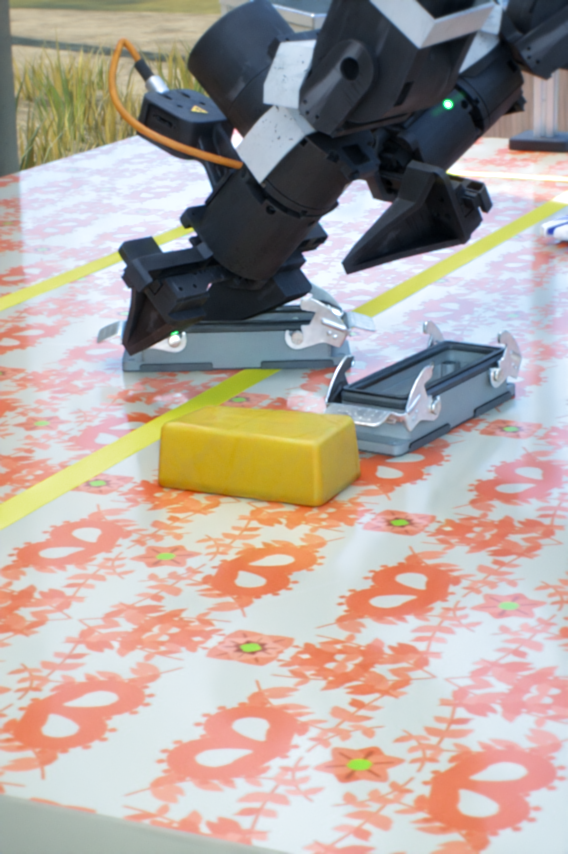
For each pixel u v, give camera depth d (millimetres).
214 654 870
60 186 1952
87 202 1870
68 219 1795
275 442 1048
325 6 3396
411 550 986
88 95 8201
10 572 968
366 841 711
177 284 1213
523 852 701
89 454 1142
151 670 855
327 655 866
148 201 1869
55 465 1124
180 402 1238
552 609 910
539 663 854
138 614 915
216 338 1301
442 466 1109
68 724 807
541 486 1073
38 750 785
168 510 1049
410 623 898
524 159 2044
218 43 1188
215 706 820
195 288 1220
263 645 878
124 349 1335
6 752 784
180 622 905
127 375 1299
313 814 731
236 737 792
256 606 921
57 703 826
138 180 1975
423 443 1143
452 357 1240
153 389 1267
